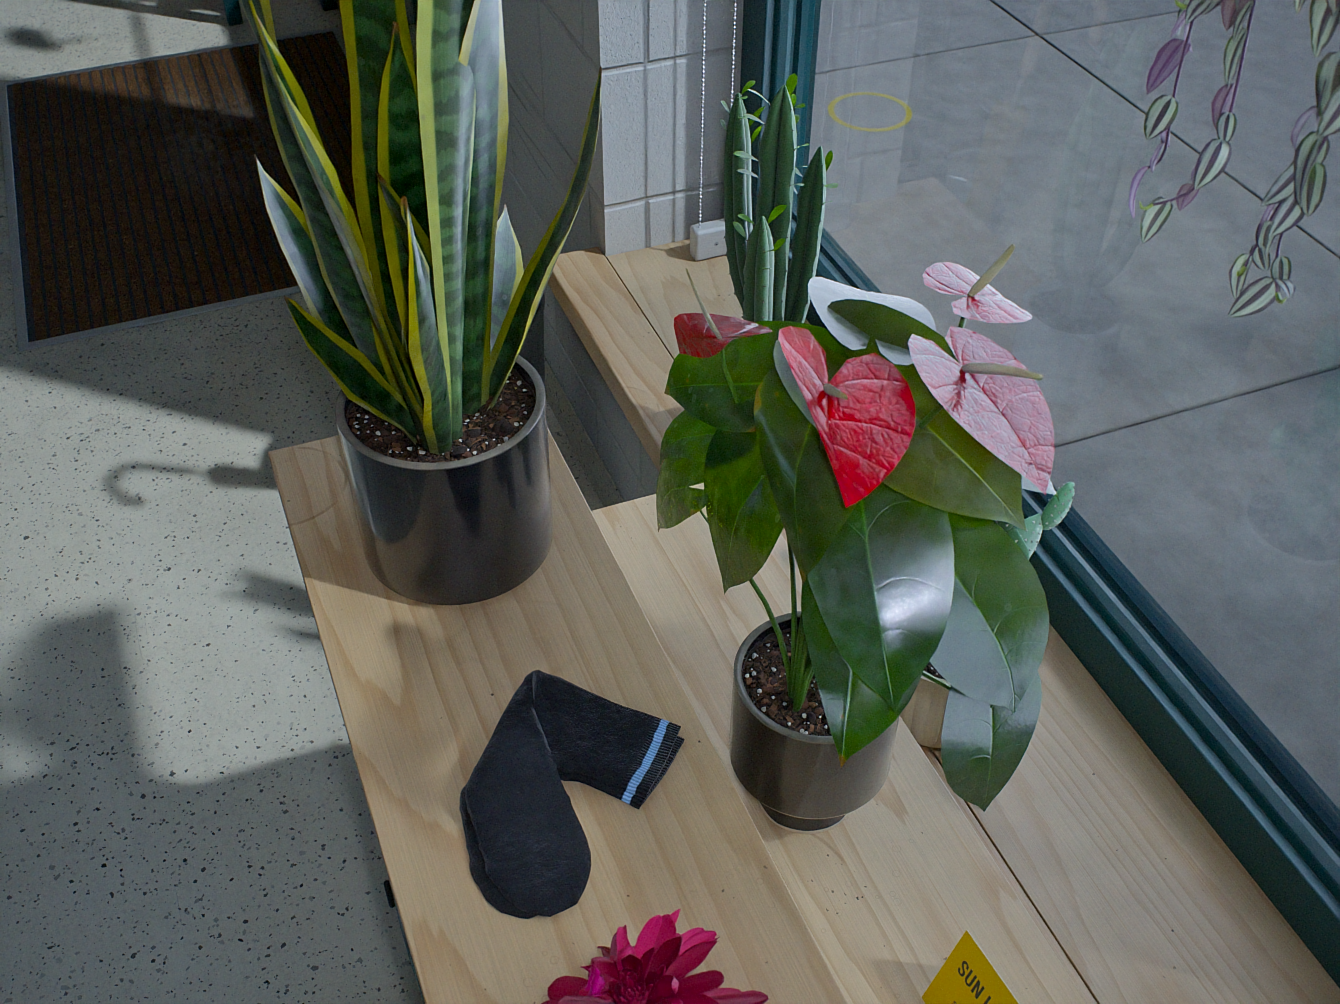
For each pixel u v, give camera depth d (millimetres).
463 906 871
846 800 1034
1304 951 1200
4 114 3416
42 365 2670
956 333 770
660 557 1326
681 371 935
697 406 906
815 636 832
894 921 1043
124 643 2150
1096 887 1247
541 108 2131
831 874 1073
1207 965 1190
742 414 866
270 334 2748
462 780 942
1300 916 1202
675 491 993
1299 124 664
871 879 1070
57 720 2038
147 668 2113
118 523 2348
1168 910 1230
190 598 2222
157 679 2098
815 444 796
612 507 1376
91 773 1969
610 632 1041
